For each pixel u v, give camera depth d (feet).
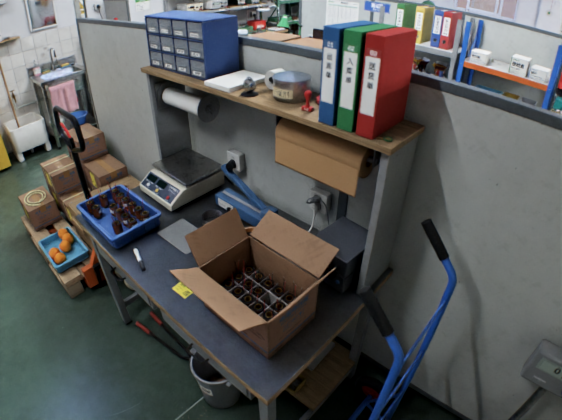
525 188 3.127
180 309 4.048
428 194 3.891
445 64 10.731
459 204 3.683
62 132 5.775
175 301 4.140
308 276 3.727
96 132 8.719
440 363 4.798
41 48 12.236
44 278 7.700
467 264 3.901
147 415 5.375
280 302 3.711
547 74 8.003
